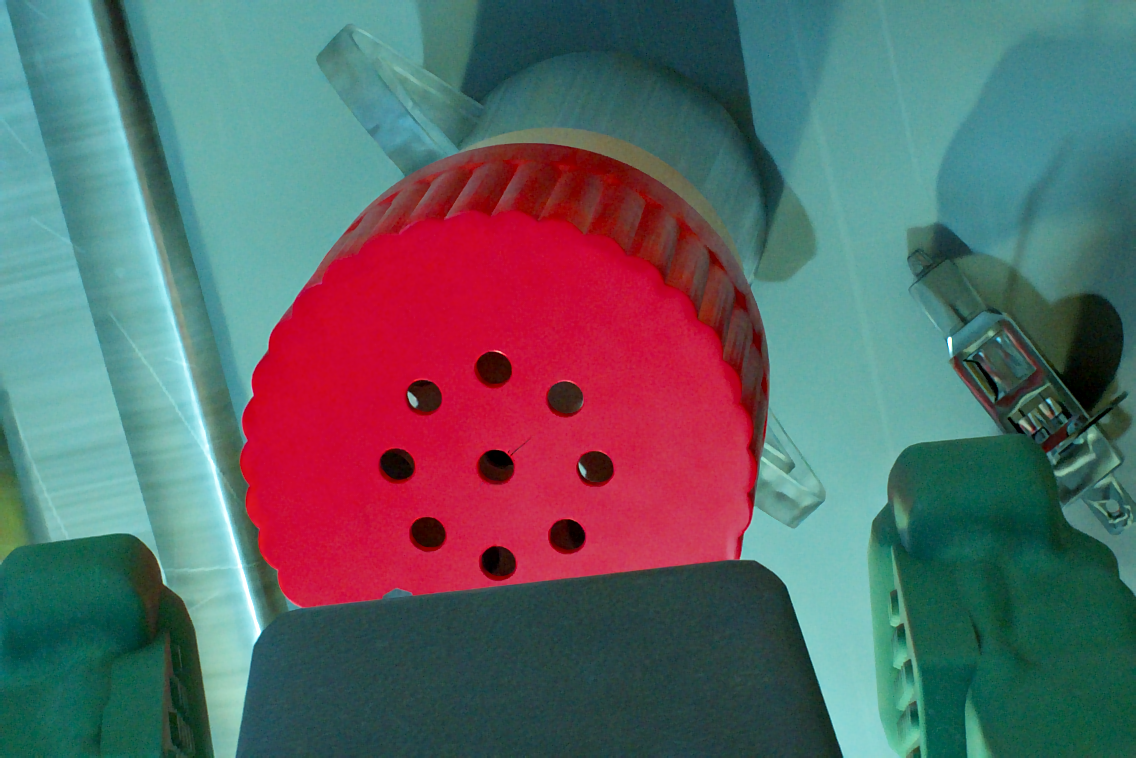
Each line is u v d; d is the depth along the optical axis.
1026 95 0.434
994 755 0.228
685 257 0.322
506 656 0.157
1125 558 0.451
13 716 0.251
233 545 0.461
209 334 0.456
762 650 0.154
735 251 0.371
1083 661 0.238
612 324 0.310
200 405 0.456
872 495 0.452
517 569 0.318
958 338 0.434
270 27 0.443
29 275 0.454
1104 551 0.265
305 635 0.163
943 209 0.440
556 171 0.331
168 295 0.451
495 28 0.439
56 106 0.446
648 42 0.438
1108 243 0.438
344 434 0.316
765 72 0.437
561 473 0.314
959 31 0.433
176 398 0.455
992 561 0.259
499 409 0.313
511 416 0.313
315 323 0.313
